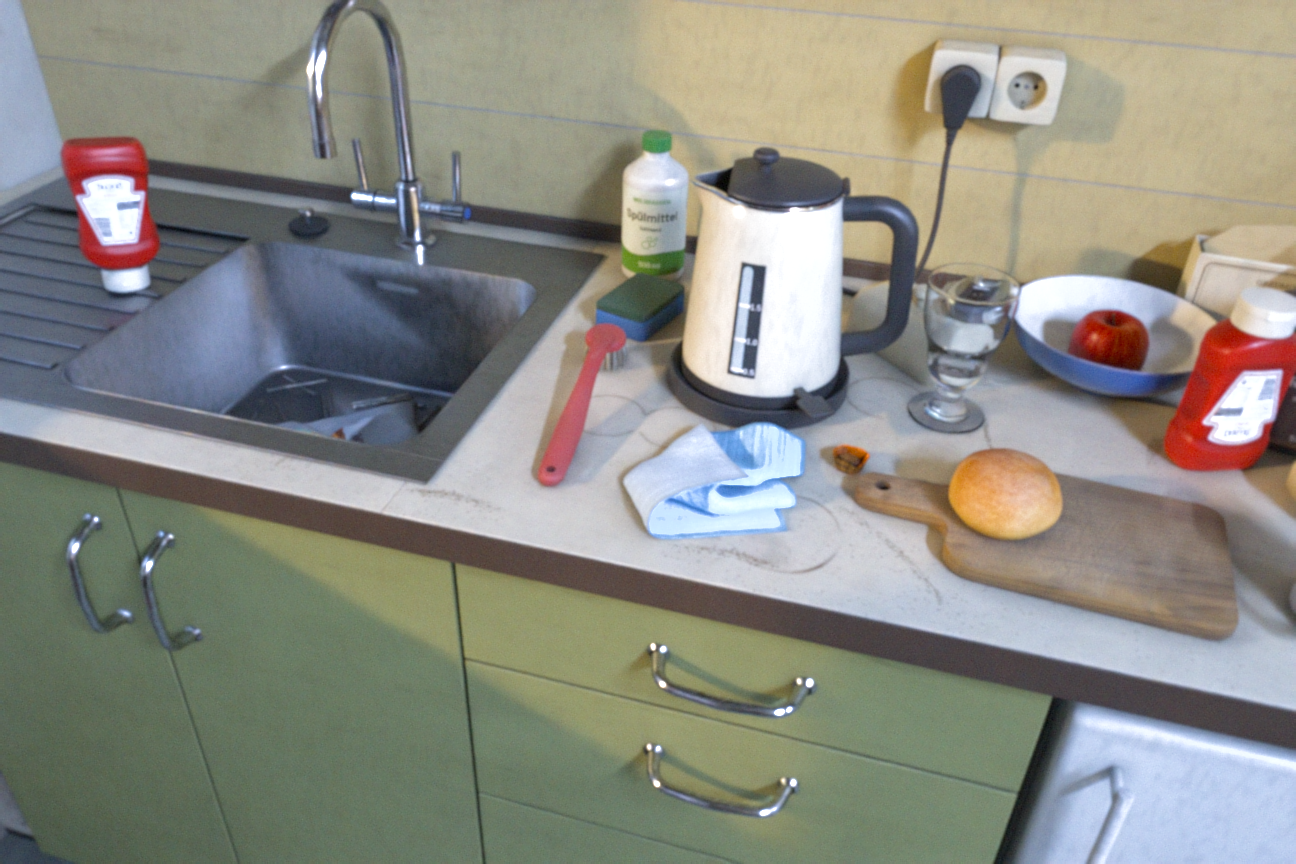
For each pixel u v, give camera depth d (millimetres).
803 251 925
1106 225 1169
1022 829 926
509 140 1317
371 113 1352
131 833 1382
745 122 1221
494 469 939
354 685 1066
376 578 967
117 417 986
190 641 1081
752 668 893
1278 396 923
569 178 1322
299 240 1322
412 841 1196
